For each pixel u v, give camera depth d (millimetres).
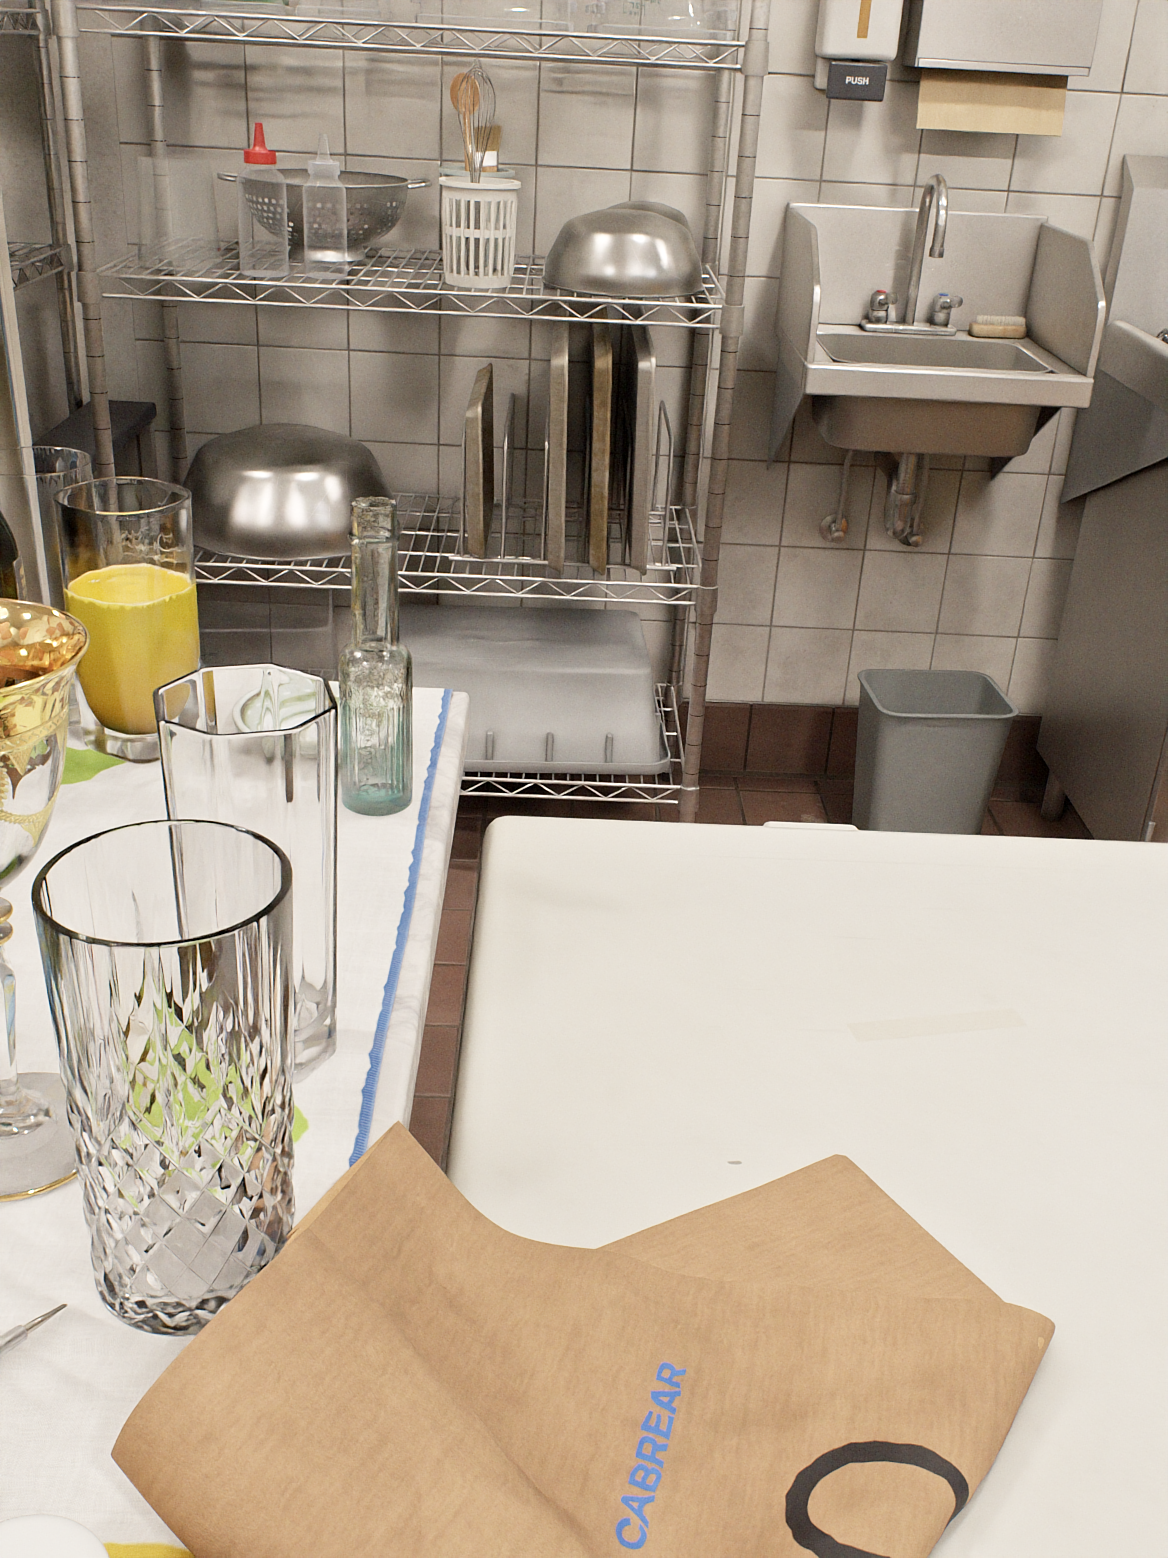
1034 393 2224
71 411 2529
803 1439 486
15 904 697
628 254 2088
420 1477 401
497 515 2648
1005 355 2464
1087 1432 503
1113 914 811
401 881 734
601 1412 494
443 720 907
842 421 2287
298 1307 422
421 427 2630
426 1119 1953
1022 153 2441
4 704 445
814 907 802
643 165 2444
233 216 2474
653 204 2339
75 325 2478
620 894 803
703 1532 459
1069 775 2627
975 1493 480
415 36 2359
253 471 2253
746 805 2809
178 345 2517
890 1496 456
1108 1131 646
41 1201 524
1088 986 747
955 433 2288
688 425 2584
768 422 2631
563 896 798
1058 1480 486
